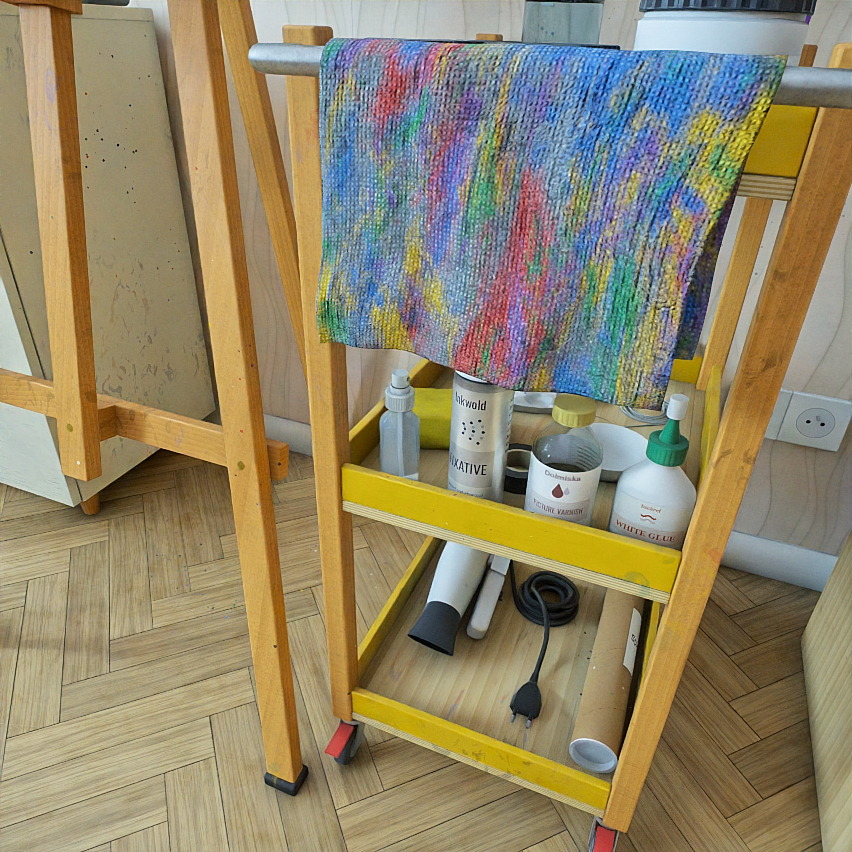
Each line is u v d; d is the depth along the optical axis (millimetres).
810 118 344
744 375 415
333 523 626
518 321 385
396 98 356
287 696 741
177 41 556
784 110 347
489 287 381
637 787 639
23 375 791
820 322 912
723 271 928
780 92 294
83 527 1173
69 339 668
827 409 954
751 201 712
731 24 353
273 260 1210
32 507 1217
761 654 974
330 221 404
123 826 738
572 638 881
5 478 1164
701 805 778
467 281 385
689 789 794
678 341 378
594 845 681
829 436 971
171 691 890
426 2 910
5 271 918
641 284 353
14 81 871
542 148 343
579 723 726
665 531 527
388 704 743
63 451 719
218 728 845
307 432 1367
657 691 570
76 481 1118
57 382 692
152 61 1071
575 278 365
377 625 841
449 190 368
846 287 880
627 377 380
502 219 362
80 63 953
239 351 623
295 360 1303
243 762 807
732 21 352
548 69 322
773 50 360
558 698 800
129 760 804
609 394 391
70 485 1106
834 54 333
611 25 841
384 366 1228
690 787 797
